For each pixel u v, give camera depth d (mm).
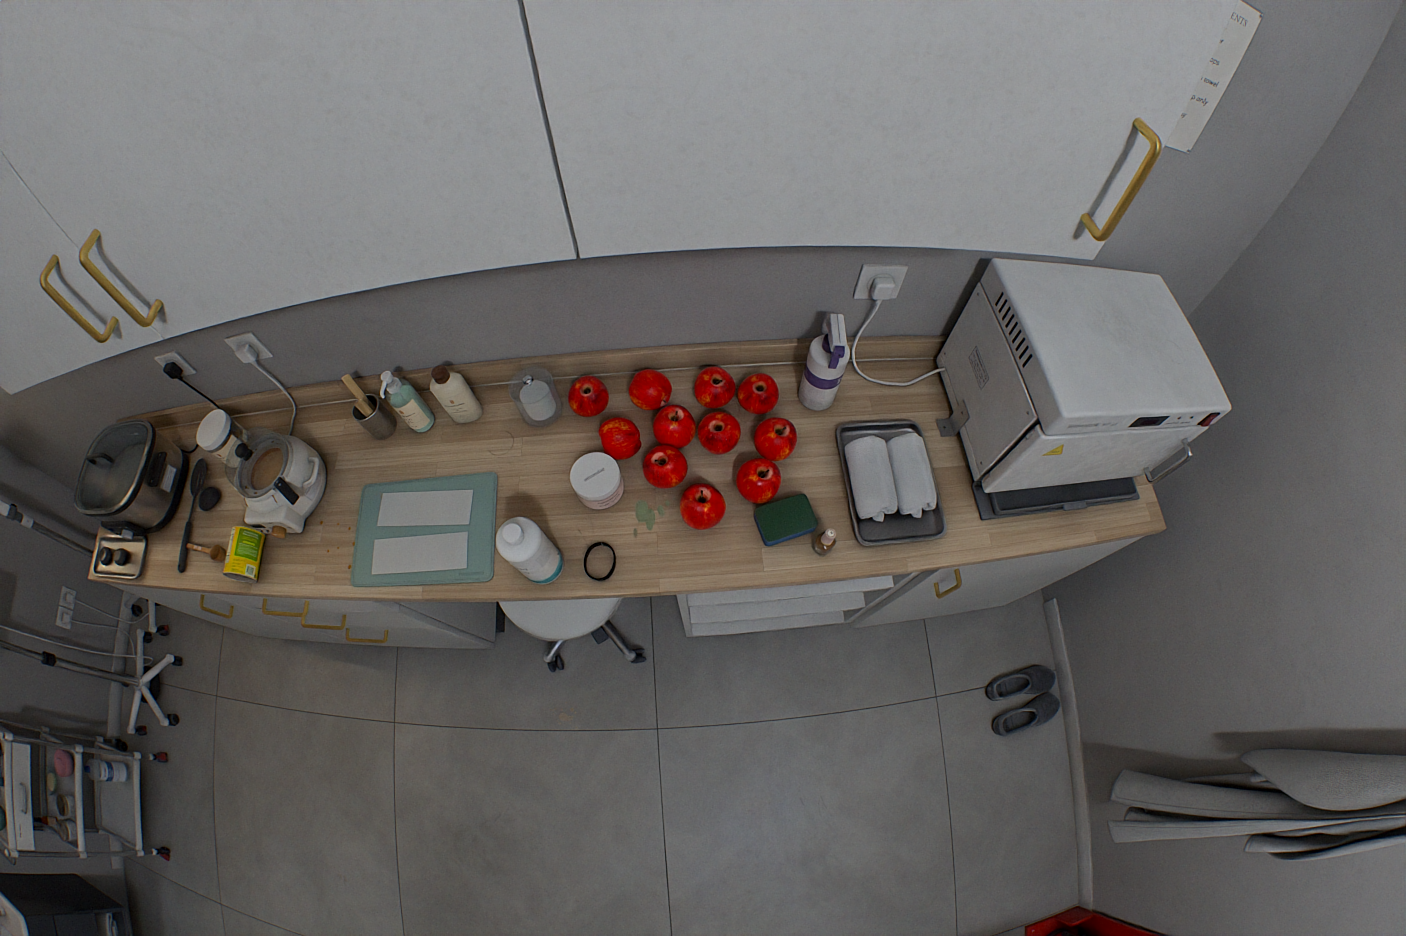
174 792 1342
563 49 273
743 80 302
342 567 921
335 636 1437
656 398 1005
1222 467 922
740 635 1710
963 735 1528
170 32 177
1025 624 1681
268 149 287
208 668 1602
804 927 1273
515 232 404
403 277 430
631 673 1659
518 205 381
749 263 877
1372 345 480
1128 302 777
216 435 923
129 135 226
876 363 1106
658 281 903
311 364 993
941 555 919
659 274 888
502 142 329
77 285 324
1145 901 913
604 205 390
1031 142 333
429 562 924
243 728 1508
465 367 1047
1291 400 705
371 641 1262
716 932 1276
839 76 299
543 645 1700
